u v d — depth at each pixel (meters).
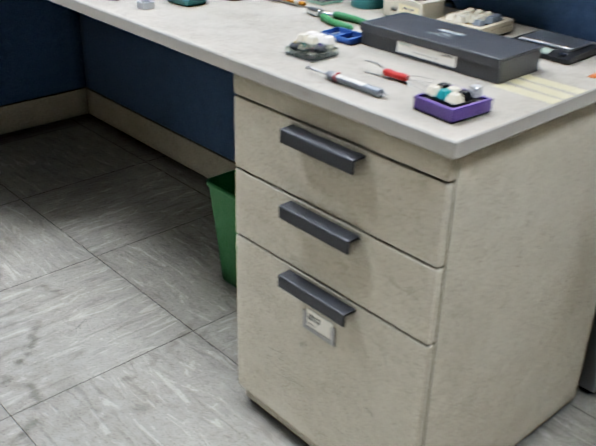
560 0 1.509
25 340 1.863
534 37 1.399
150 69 2.662
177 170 2.707
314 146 1.217
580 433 1.634
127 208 2.455
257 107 1.335
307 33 1.340
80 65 2.996
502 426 1.500
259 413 1.664
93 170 2.691
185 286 2.080
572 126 1.258
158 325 1.927
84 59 2.984
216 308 1.995
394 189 1.155
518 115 1.111
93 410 1.660
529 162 1.206
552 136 1.226
